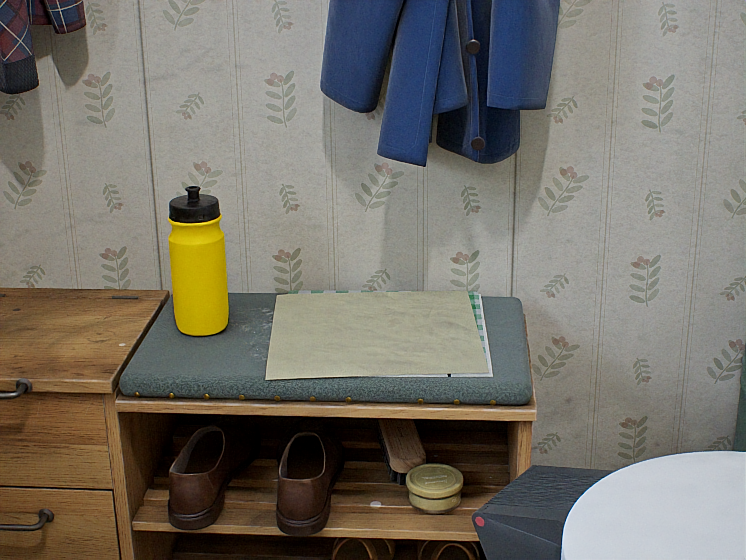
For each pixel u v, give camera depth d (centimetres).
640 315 174.7
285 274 176.4
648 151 165.6
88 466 154.1
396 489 166.6
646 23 159.1
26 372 150.4
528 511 93.7
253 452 173.0
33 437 153.1
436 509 158.4
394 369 148.2
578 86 162.9
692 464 96.3
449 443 177.0
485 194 169.6
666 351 176.5
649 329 175.4
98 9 163.8
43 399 150.9
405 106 148.1
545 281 173.8
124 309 169.9
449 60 146.6
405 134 148.9
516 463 150.5
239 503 162.3
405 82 147.4
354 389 146.4
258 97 166.8
